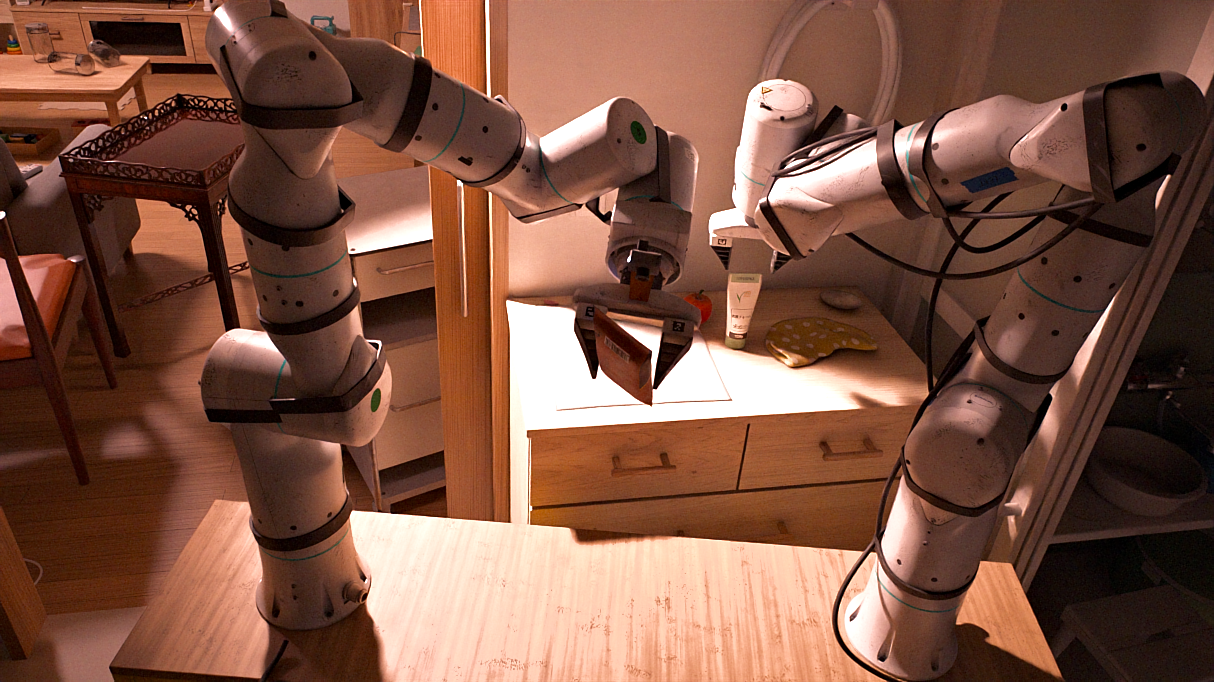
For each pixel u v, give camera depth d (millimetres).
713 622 1255
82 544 2290
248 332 1062
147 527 2355
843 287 1837
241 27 815
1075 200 918
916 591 1127
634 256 968
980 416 1007
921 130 967
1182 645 1924
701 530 1565
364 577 1271
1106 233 897
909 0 1548
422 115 929
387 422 2224
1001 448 986
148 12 5485
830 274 1834
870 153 1018
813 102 1182
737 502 1543
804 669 1196
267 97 774
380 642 1189
